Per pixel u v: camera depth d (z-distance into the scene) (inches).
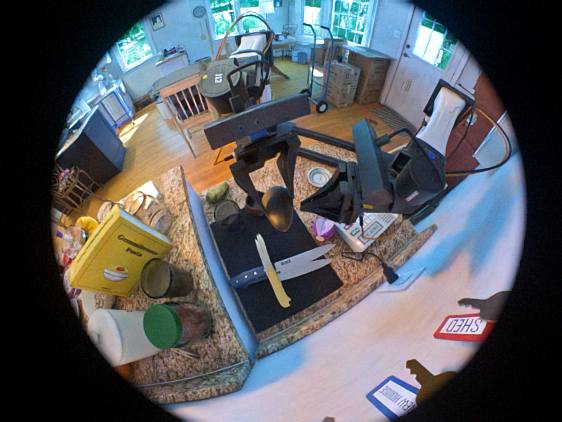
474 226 8.62
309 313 17.61
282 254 20.88
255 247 21.32
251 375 8.97
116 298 11.96
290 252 21.00
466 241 8.12
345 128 78.74
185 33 84.78
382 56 63.67
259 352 12.54
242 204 24.47
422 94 65.84
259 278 18.92
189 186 23.23
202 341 11.17
